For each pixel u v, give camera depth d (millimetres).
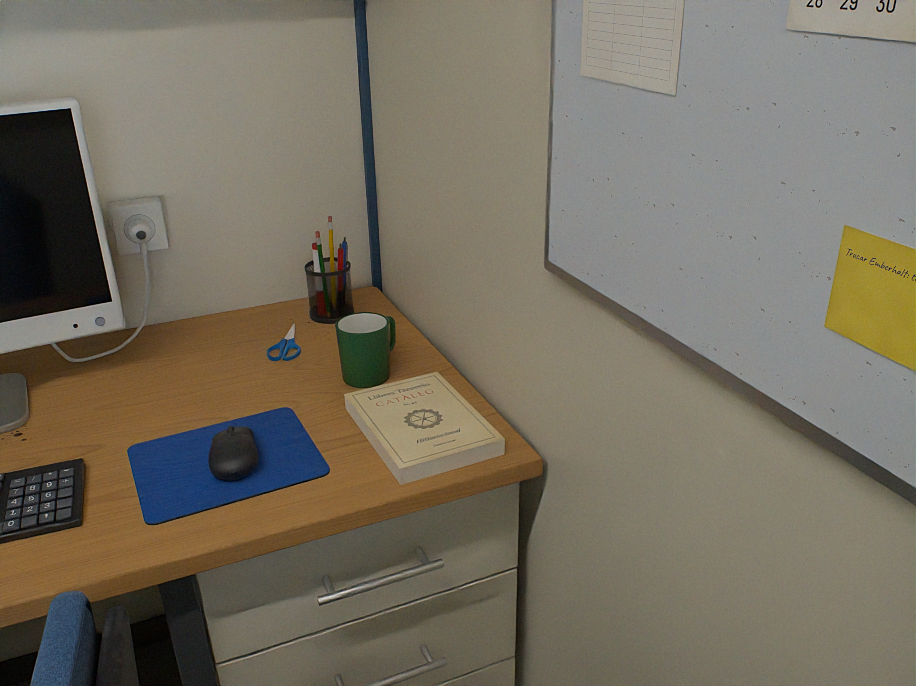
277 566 985
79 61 1237
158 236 1355
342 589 995
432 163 1224
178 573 884
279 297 1531
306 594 1022
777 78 558
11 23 1180
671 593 841
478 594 1151
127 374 1273
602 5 725
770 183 583
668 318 729
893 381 518
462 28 1038
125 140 1310
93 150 1297
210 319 1462
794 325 589
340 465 1035
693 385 740
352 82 1425
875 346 524
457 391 1205
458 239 1188
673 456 791
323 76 1400
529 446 1067
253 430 1108
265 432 1102
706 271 668
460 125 1103
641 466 848
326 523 940
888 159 490
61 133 1076
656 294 739
